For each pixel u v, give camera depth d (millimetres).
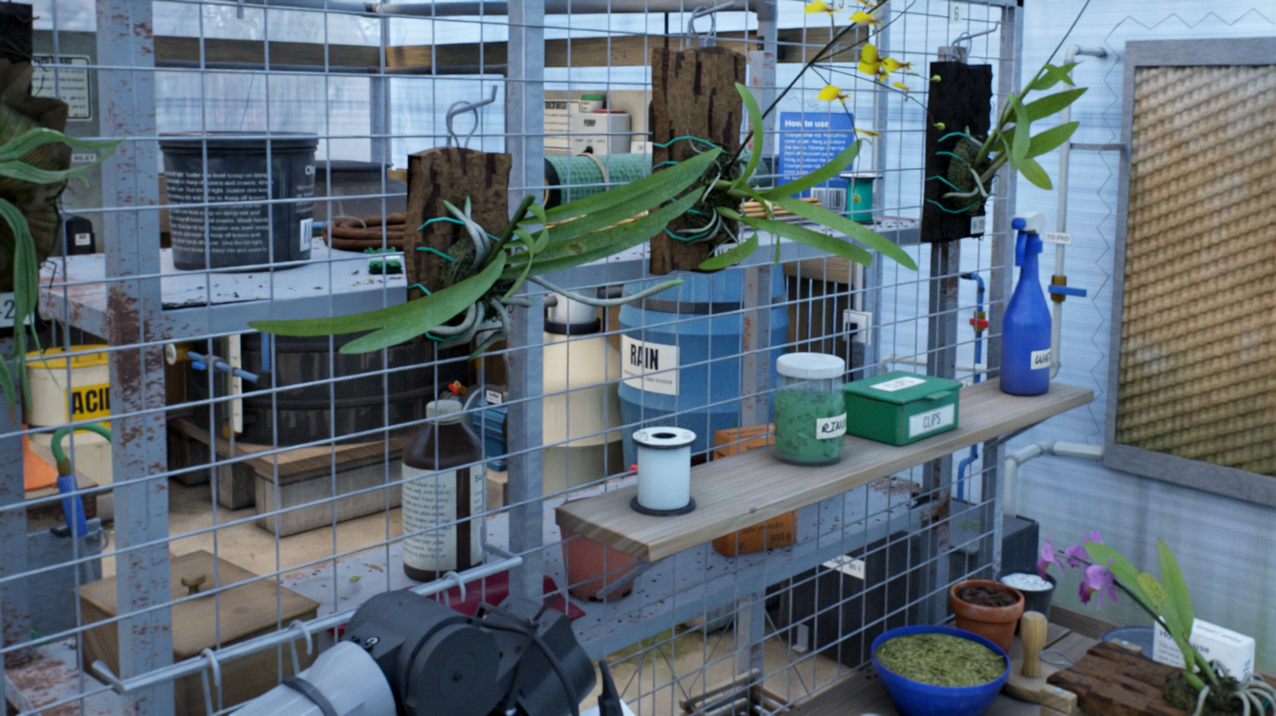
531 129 1099
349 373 4473
